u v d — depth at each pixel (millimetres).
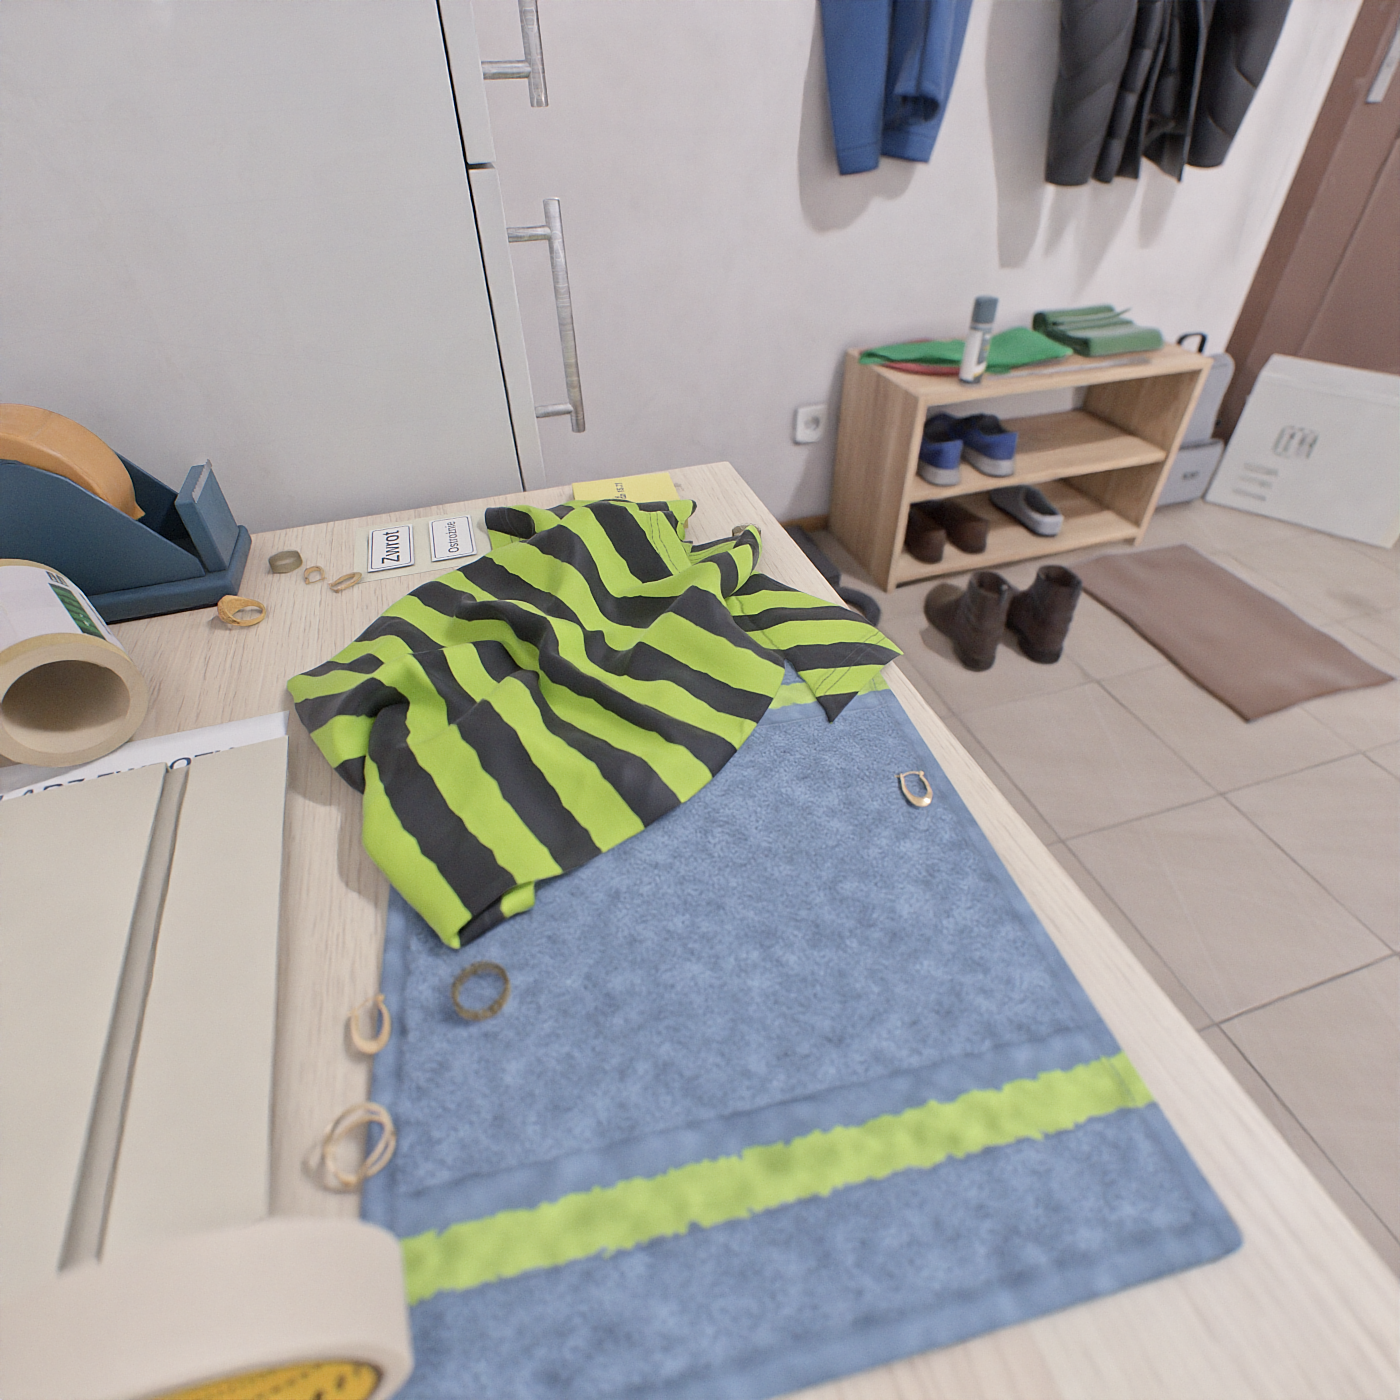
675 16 1322
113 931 298
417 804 327
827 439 1936
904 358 1676
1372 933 1133
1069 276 1851
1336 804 1321
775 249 1614
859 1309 207
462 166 476
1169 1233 219
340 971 291
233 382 512
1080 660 1638
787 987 279
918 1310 207
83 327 469
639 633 441
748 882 314
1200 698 1538
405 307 515
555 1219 225
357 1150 244
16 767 378
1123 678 1590
